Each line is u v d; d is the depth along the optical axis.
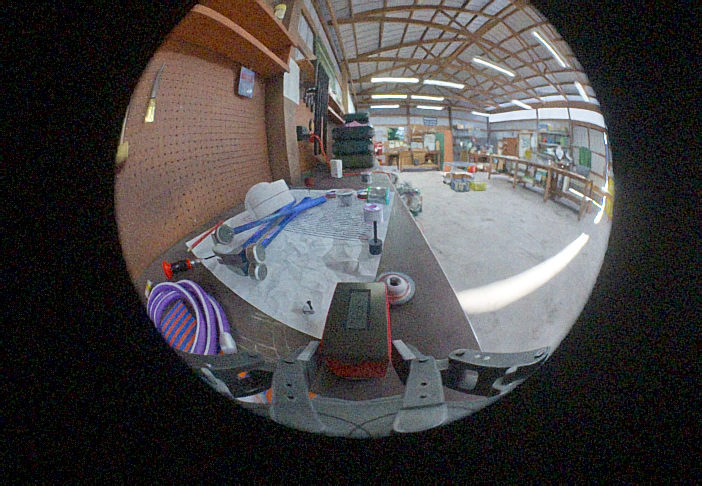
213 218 0.378
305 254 0.247
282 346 0.091
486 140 7.669
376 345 0.061
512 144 5.792
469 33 1.580
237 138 0.504
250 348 0.075
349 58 3.191
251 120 0.581
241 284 0.161
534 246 1.107
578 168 1.134
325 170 1.234
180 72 0.137
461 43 3.211
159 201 0.163
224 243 0.156
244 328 0.097
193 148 0.291
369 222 0.348
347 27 2.049
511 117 5.472
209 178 0.370
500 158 3.806
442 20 2.027
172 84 0.128
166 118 0.155
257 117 0.623
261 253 0.178
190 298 0.083
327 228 0.336
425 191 3.584
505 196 2.792
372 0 1.368
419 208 2.470
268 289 0.164
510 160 3.363
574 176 1.136
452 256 1.386
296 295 0.162
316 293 0.168
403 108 7.619
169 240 0.182
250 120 0.574
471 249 1.425
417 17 1.969
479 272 1.088
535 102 3.503
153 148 0.129
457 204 2.674
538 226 1.426
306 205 0.396
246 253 0.162
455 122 7.682
